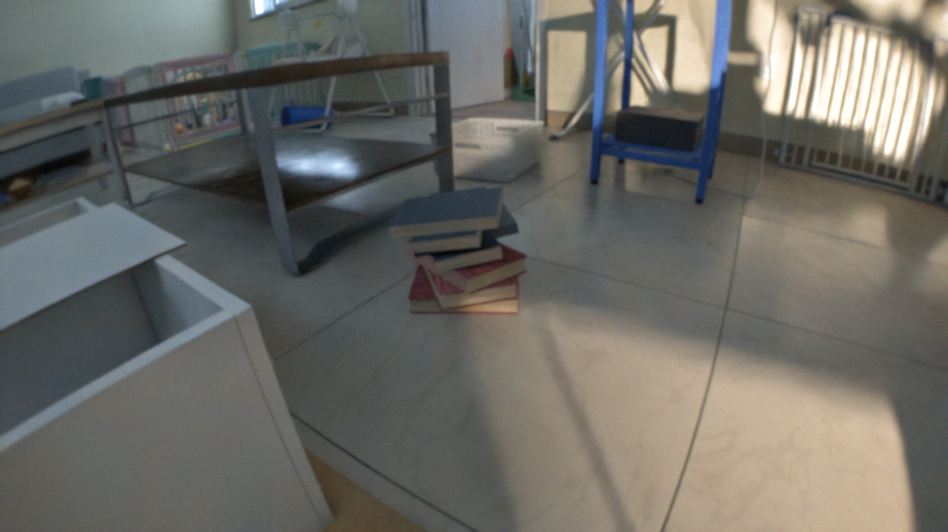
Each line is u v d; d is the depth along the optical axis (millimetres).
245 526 318
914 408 478
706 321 733
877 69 1407
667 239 1050
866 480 397
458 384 625
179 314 380
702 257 958
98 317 437
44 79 2322
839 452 444
